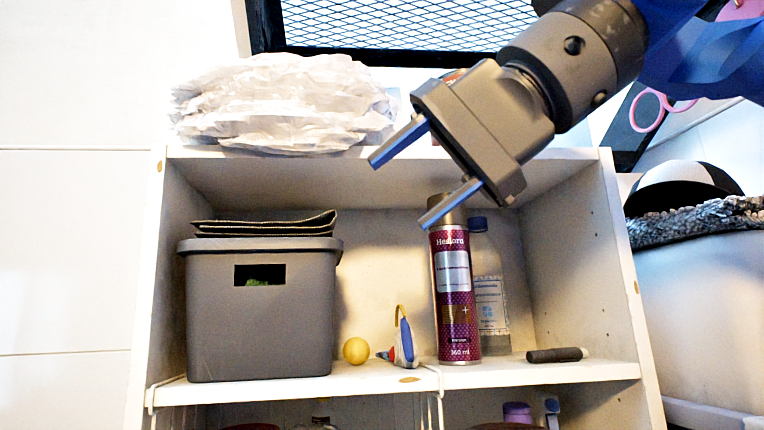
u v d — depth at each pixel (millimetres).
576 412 614
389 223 756
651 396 479
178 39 824
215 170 542
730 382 442
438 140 361
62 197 718
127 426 418
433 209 324
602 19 289
